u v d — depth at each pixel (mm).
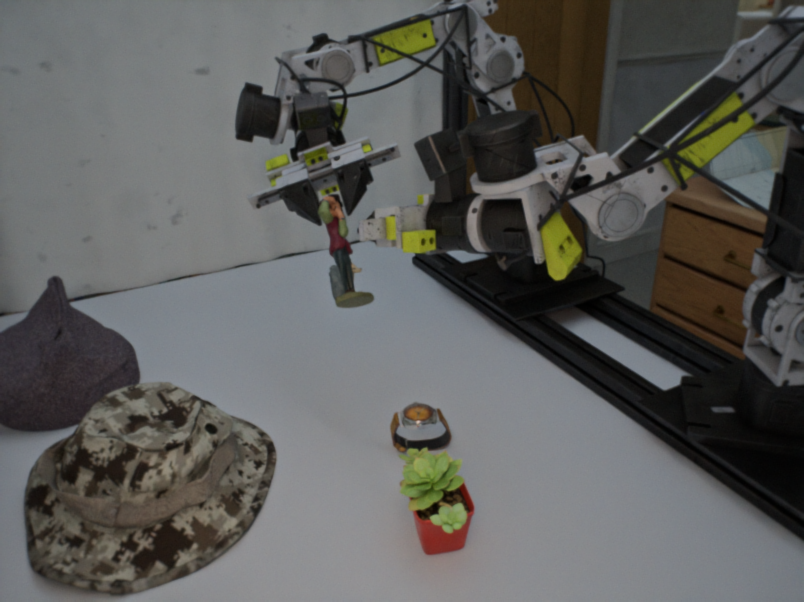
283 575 668
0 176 1102
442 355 1042
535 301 1099
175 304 1215
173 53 1160
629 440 849
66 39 1078
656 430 850
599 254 3144
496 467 808
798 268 675
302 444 853
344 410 917
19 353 909
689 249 1562
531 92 2435
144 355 1055
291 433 873
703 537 703
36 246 1174
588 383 950
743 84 593
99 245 1226
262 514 744
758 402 757
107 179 1186
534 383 969
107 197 1198
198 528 696
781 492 694
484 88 979
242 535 717
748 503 745
